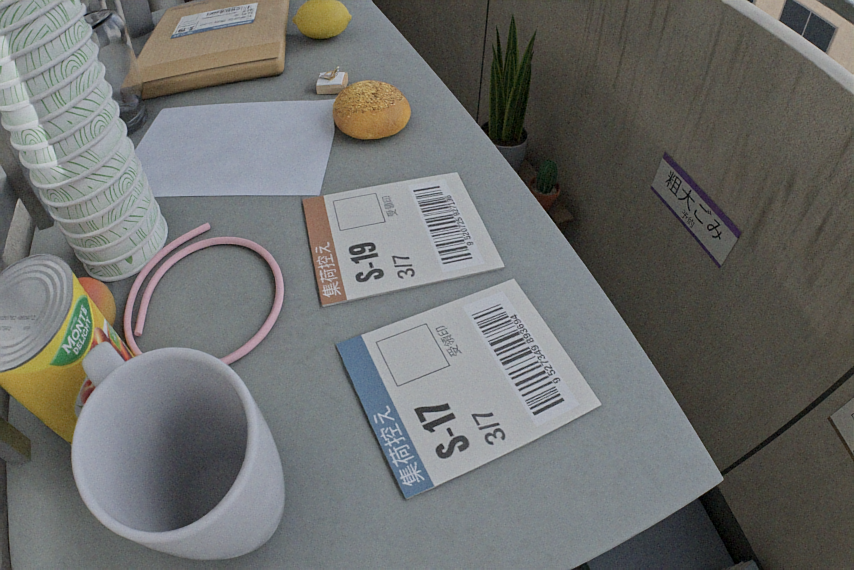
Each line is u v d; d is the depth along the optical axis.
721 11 0.751
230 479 0.257
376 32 0.612
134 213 0.331
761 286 0.869
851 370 0.683
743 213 0.870
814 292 0.743
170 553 0.169
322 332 0.329
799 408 0.819
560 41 1.267
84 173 0.276
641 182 1.148
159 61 0.528
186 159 0.441
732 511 1.058
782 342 0.841
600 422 0.293
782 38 0.654
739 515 1.033
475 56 1.776
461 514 0.258
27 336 0.200
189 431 0.242
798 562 0.837
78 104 0.251
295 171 0.428
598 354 0.323
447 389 0.303
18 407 0.277
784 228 0.780
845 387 0.701
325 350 0.320
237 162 0.437
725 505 1.082
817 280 0.731
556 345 0.324
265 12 0.608
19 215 0.380
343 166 0.434
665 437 0.285
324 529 0.250
